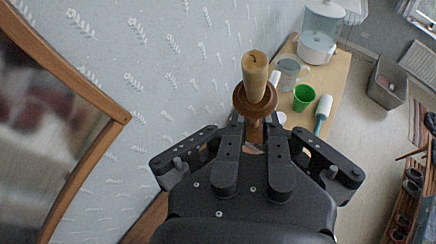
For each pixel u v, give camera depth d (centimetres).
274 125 10.7
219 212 5.7
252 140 24.5
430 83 81.5
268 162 7.2
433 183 37.3
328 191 6.1
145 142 33.9
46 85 12.6
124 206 37.6
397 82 109.5
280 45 76.7
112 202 32.8
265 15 48.2
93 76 18.4
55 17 10.6
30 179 13.3
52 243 19.0
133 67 23.2
